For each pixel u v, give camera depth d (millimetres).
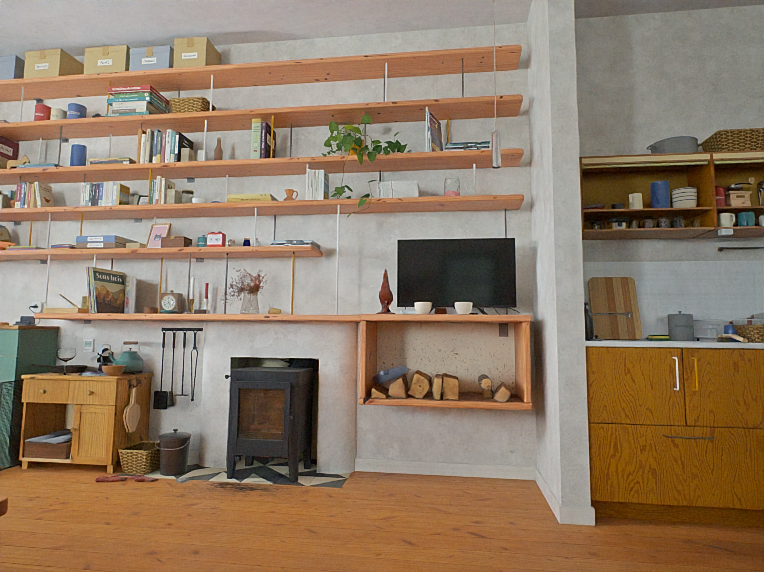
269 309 3382
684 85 3290
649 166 3170
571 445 2474
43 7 3378
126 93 3602
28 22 3545
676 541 2235
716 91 3258
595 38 3406
